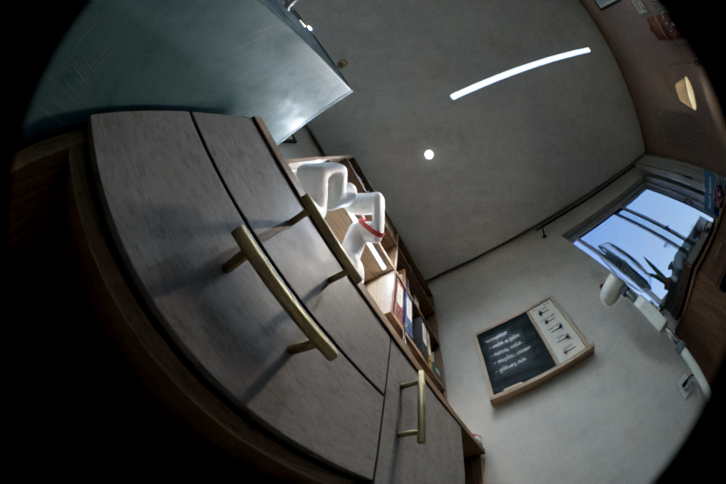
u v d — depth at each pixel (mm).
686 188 579
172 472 157
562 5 973
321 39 1596
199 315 131
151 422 203
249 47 181
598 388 542
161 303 106
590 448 338
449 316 1694
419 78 1658
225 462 230
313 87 386
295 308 173
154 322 135
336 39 1588
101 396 126
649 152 1273
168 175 143
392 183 2012
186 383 106
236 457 170
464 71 1575
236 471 208
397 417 290
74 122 52
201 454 253
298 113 470
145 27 56
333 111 1846
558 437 501
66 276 115
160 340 104
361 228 901
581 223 1555
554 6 1022
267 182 286
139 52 73
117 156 93
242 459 165
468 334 1420
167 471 148
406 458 243
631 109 1215
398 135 1861
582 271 1170
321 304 279
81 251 79
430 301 1941
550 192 1817
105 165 81
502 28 1328
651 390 276
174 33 89
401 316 1026
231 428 114
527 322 1181
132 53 67
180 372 106
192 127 184
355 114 1837
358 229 903
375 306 415
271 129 462
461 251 2146
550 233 1744
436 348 1424
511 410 782
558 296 1174
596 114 1415
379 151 1929
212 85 200
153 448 163
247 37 162
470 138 1784
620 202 1382
